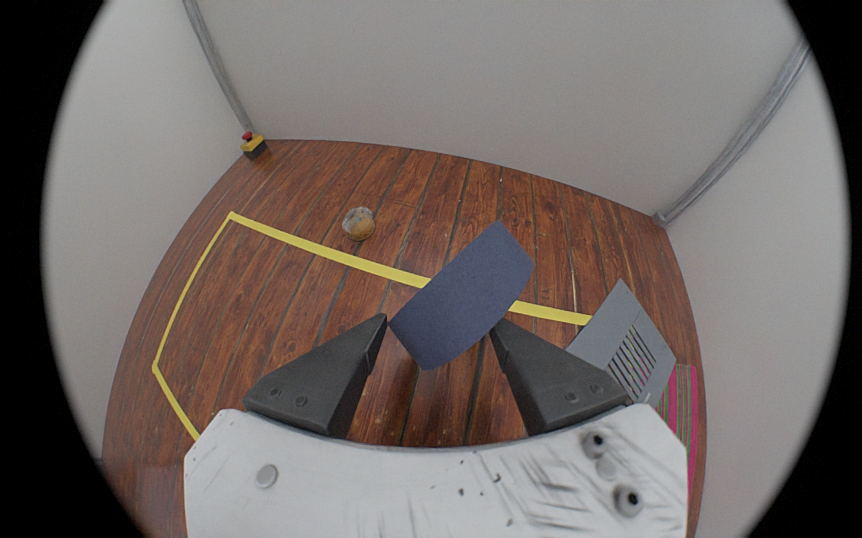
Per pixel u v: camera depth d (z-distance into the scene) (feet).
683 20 0.343
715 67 0.379
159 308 0.692
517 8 0.692
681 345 0.786
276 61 1.072
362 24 0.879
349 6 0.783
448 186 1.399
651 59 0.595
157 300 0.716
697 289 0.895
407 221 1.222
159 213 0.845
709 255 0.826
